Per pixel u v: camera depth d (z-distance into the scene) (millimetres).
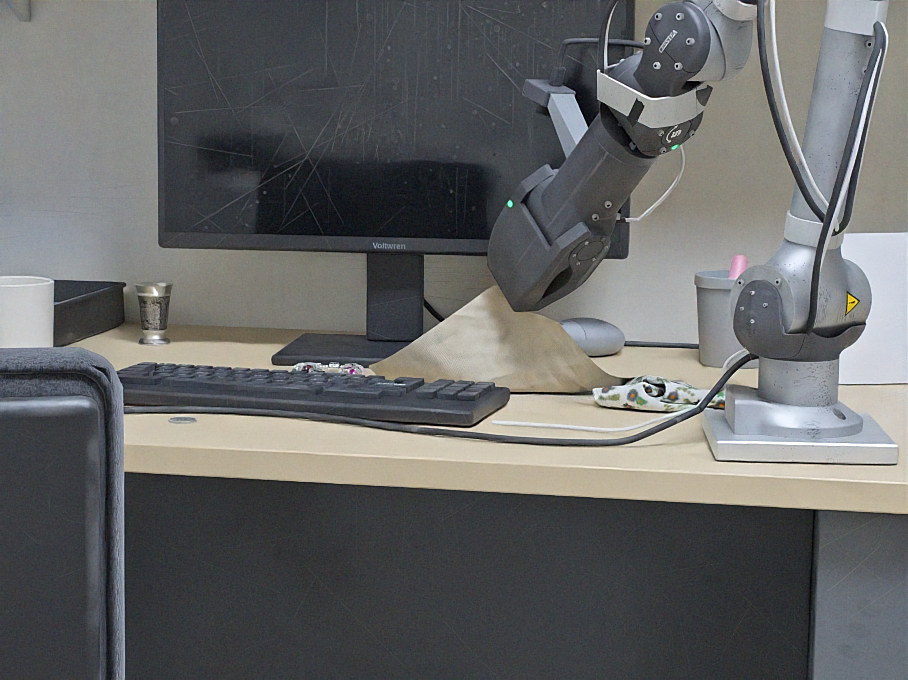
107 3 2266
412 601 2230
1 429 976
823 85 1517
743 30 1613
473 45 1993
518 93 1994
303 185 2033
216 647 2282
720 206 2167
